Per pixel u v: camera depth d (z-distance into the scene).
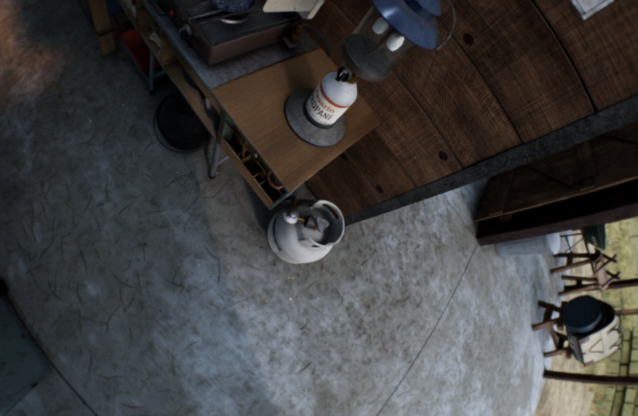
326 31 0.852
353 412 1.363
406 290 1.752
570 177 1.571
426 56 0.678
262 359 1.243
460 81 0.655
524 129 0.596
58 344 0.831
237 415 1.105
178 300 1.147
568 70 0.432
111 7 1.039
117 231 1.094
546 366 2.550
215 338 1.175
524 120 0.583
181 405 1.010
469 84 0.642
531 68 0.497
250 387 1.176
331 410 1.313
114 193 1.124
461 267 2.077
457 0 0.521
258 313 1.299
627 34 0.282
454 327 1.884
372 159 1.094
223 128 0.860
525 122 0.584
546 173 1.861
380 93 0.869
